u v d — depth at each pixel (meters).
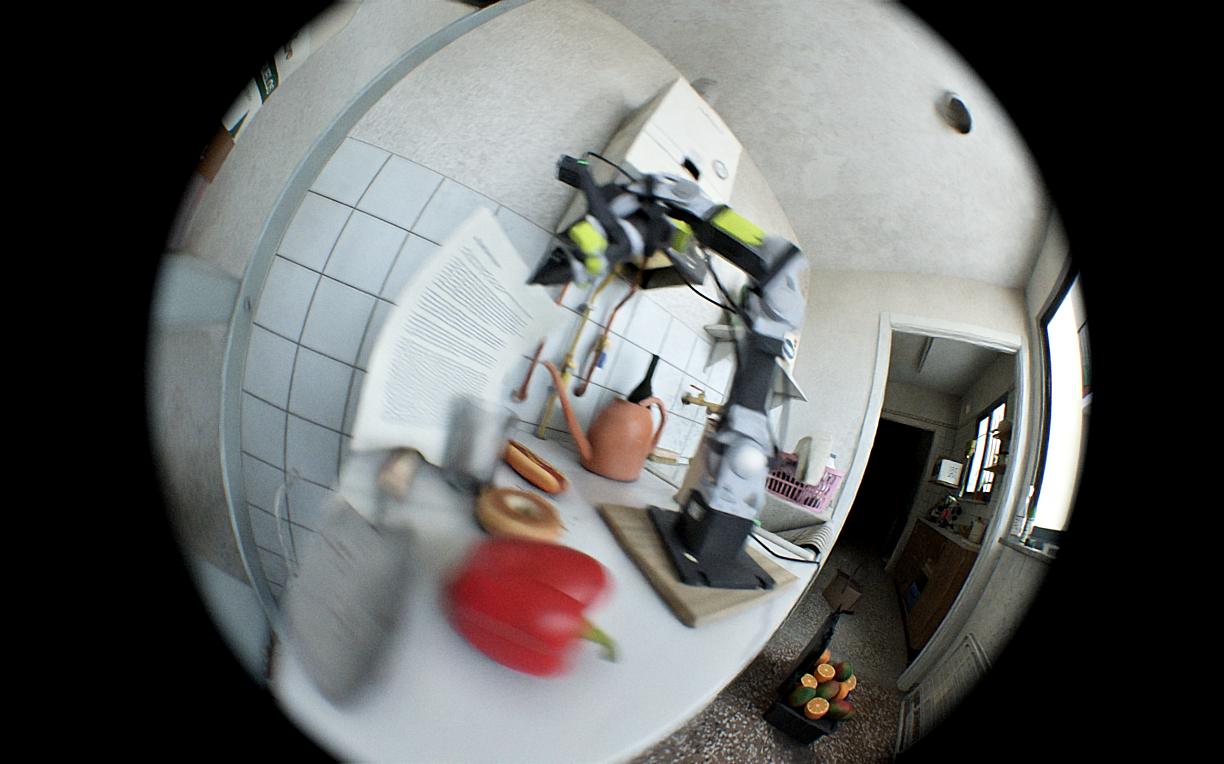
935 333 0.888
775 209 1.217
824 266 1.530
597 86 0.529
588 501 0.374
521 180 0.509
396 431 0.204
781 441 0.271
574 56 0.452
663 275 0.701
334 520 0.101
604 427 0.524
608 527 0.314
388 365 0.193
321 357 0.338
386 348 0.189
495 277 0.284
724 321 1.034
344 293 0.349
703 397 0.910
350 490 0.150
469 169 0.435
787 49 0.361
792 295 0.281
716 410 1.032
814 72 0.400
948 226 0.552
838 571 1.417
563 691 0.082
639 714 0.073
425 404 0.236
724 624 0.170
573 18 0.378
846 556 2.377
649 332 0.813
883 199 0.759
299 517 0.300
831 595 1.322
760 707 0.467
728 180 0.595
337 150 0.234
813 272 1.635
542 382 0.645
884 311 1.168
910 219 0.727
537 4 0.289
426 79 0.279
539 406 0.651
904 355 2.023
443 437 0.261
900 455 4.733
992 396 0.903
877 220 0.901
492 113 0.413
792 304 0.280
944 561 0.695
